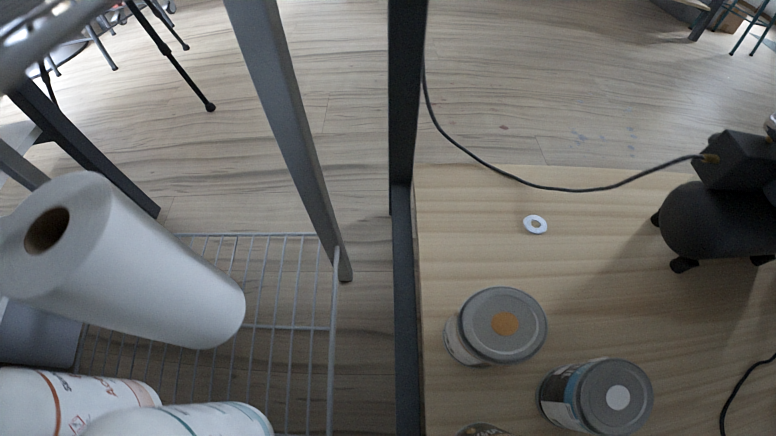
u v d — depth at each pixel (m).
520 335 0.280
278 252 0.581
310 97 0.826
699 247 0.333
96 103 0.882
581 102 0.834
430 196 0.476
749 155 0.250
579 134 0.756
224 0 0.131
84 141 0.415
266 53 0.164
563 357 0.350
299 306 0.527
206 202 0.642
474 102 0.813
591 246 0.431
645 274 0.405
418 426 0.328
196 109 0.819
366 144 0.724
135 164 0.710
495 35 1.050
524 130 0.757
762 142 0.265
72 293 0.153
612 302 0.385
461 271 0.413
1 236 0.159
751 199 0.305
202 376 0.459
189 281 0.254
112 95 0.900
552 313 0.381
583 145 0.734
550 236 0.440
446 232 0.444
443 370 0.347
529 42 1.031
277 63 0.171
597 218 0.456
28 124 0.348
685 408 0.302
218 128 0.768
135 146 0.747
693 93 0.921
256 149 0.722
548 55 0.982
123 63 1.031
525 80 0.882
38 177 0.268
